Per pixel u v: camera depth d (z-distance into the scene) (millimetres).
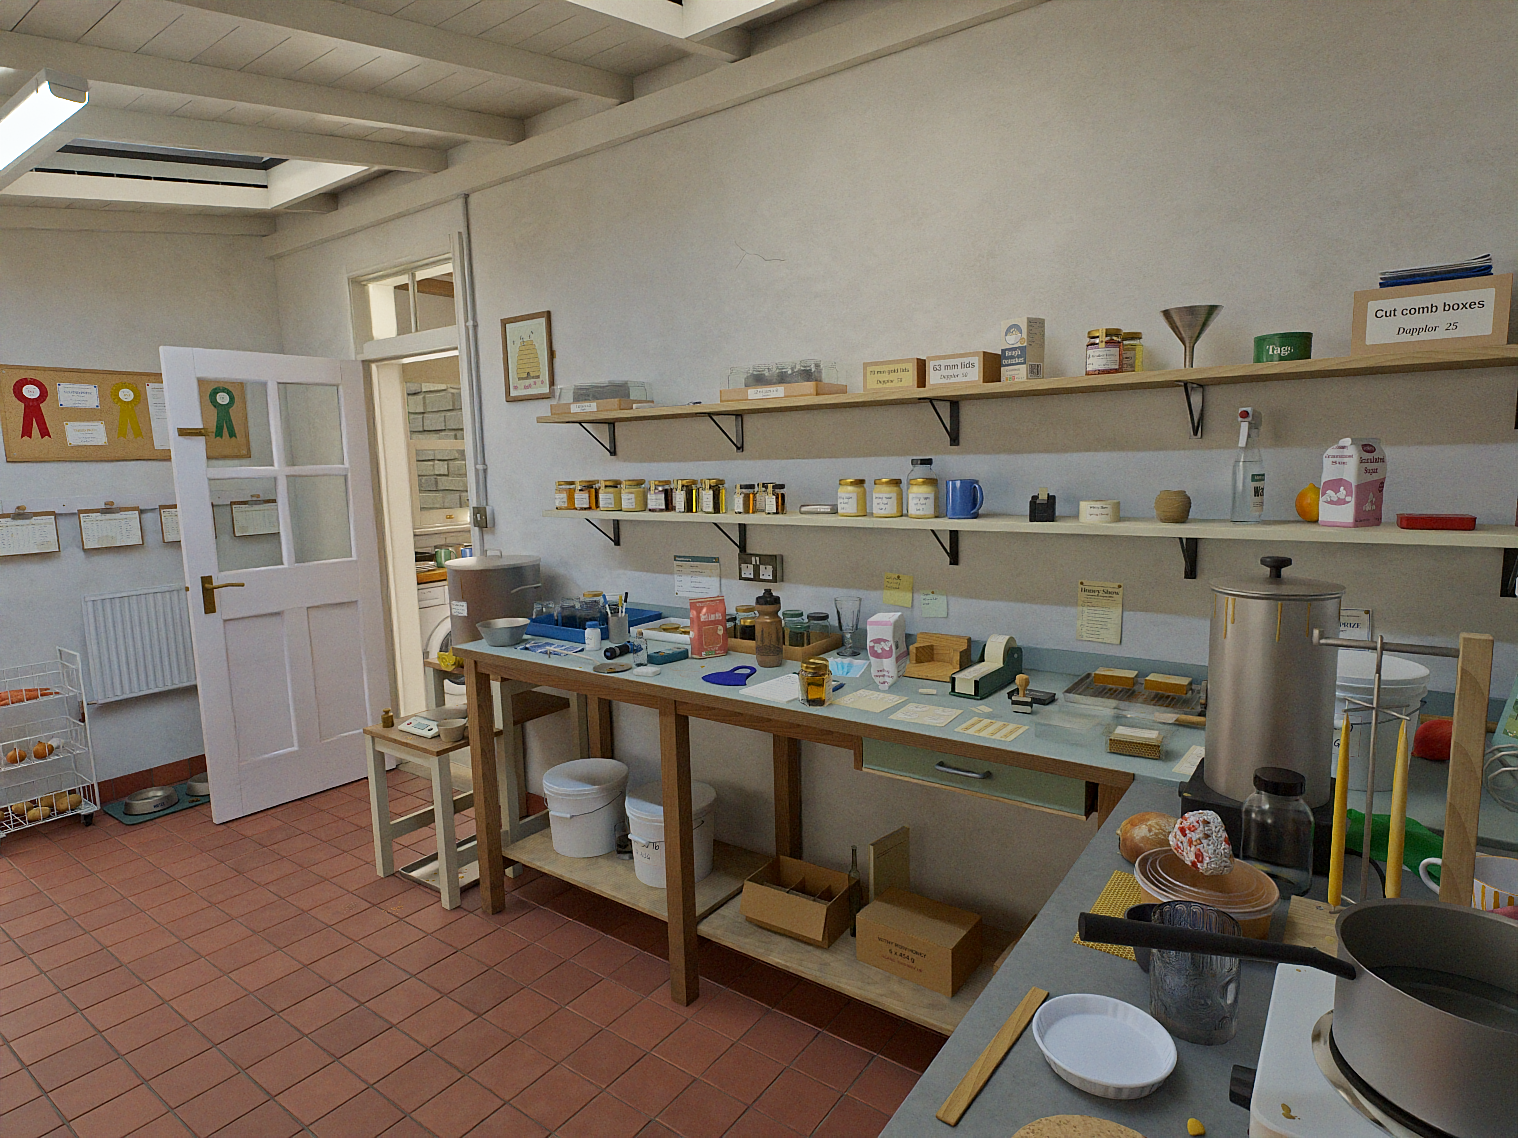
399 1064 2083
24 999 2381
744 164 2539
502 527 3422
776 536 2630
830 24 2319
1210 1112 722
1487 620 1654
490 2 2075
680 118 2612
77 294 3615
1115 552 2045
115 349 3736
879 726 1769
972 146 2130
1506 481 1613
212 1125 1905
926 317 2256
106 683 3728
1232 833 1161
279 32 1911
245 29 2061
